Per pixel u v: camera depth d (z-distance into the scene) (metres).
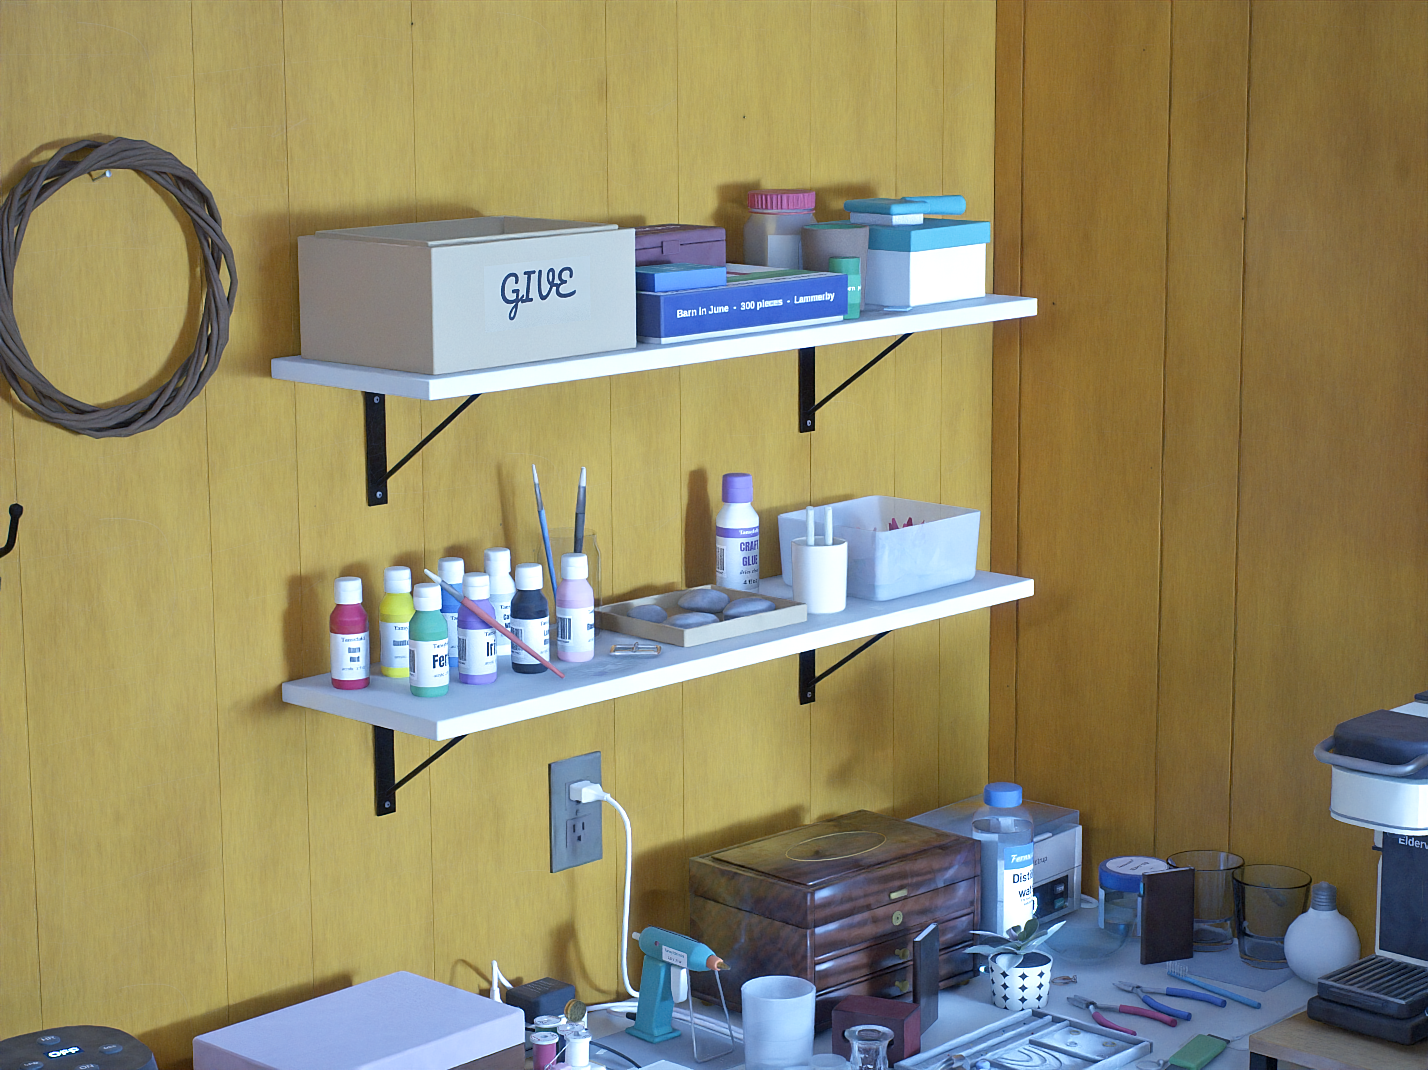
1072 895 3.438
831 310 2.996
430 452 2.917
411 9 2.835
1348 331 3.183
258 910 2.833
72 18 2.571
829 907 3.041
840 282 3.001
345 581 2.773
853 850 3.149
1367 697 3.228
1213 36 3.249
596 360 2.754
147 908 2.741
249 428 2.758
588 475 3.073
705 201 3.146
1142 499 3.396
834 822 3.252
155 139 2.646
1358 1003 2.877
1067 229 3.418
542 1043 2.909
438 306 2.635
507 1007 2.784
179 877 2.763
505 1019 2.759
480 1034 2.738
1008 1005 3.137
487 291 2.674
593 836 3.133
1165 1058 2.999
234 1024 2.745
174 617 2.723
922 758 3.514
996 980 3.141
